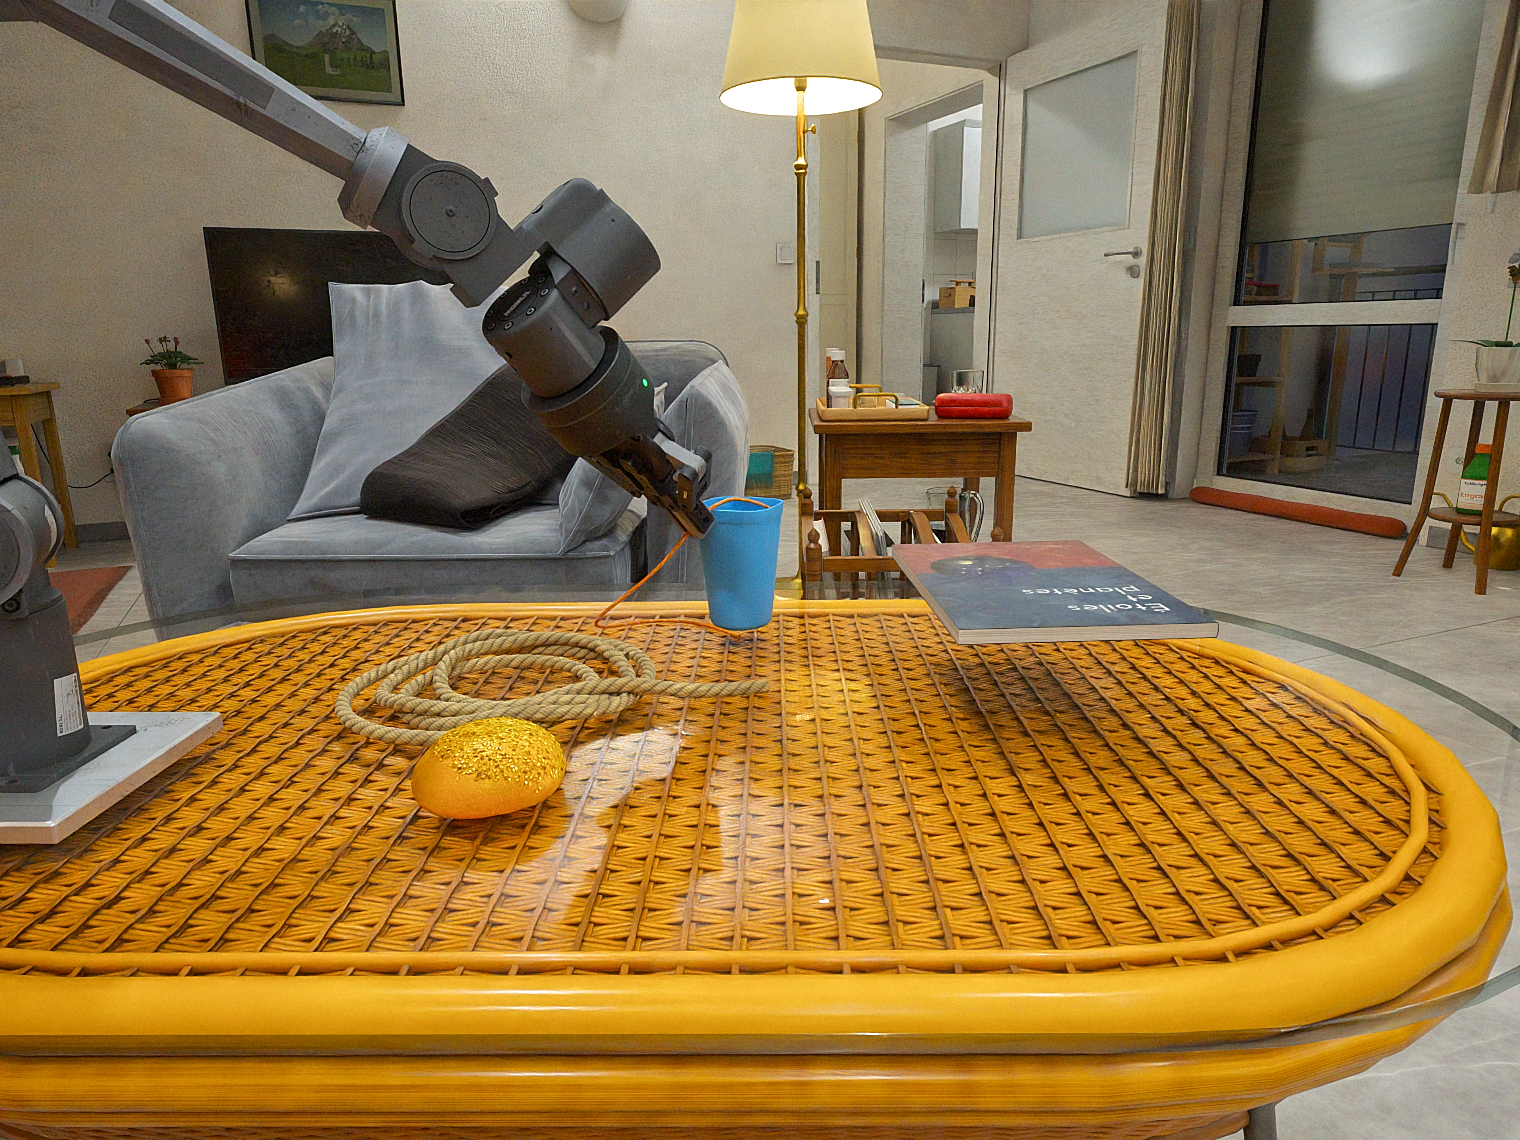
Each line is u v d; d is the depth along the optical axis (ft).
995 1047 1.177
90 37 1.526
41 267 11.379
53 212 11.316
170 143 11.622
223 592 5.394
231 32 11.632
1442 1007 1.305
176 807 1.727
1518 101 9.202
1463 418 10.446
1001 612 1.845
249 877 1.516
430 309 6.495
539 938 1.354
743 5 7.886
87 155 11.330
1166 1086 1.177
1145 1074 1.180
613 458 2.207
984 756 1.904
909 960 1.270
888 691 2.256
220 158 11.854
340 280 11.979
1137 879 1.478
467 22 12.612
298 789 1.811
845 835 1.623
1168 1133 1.457
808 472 15.938
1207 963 1.282
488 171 13.088
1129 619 1.789
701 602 2.935
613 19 13.304
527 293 1.914
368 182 1.696
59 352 11.620
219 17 11.554
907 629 2.718
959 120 23.592
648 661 2.232
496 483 5.532
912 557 2.292
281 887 1.492
